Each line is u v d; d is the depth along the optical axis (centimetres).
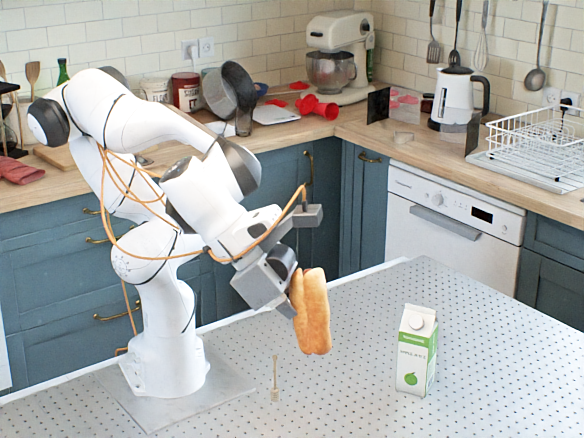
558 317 256.3
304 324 140.0
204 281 308.7
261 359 195.1
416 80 361.8
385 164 304.2
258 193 311.8
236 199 146.1
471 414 175.5
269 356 196.3
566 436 168.6
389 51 371.4
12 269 262.5
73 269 275.4
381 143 297.3
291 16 365.0
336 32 331.7
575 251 245.5
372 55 374.4
